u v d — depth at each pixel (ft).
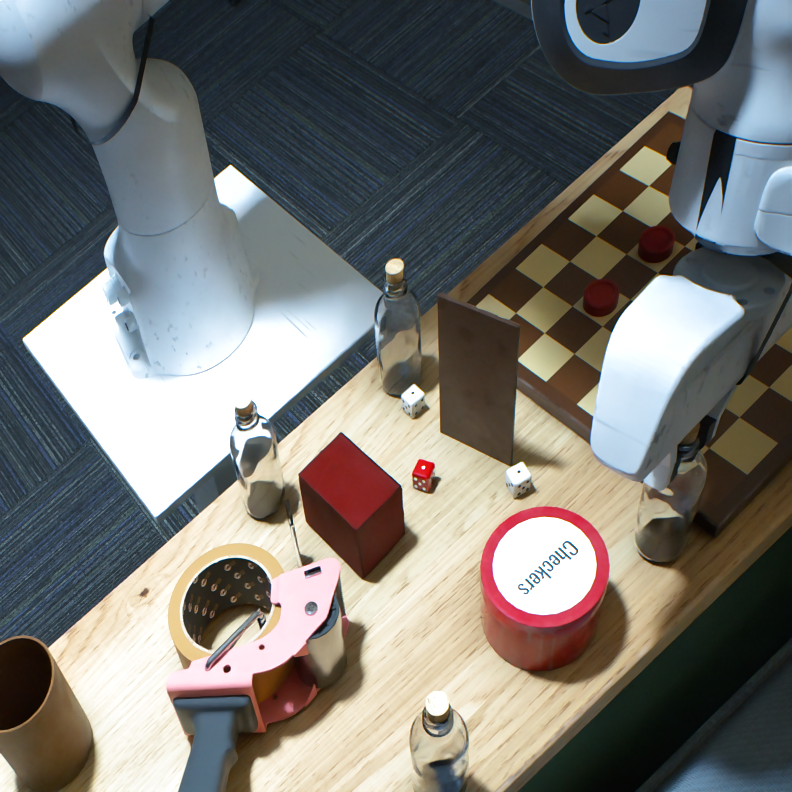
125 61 2.616
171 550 2.677
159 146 2.821
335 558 2.509
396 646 2.345
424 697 2.265
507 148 7.400
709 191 1.623
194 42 9.278
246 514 2.657
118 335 3.548
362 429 2.672
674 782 2.440
